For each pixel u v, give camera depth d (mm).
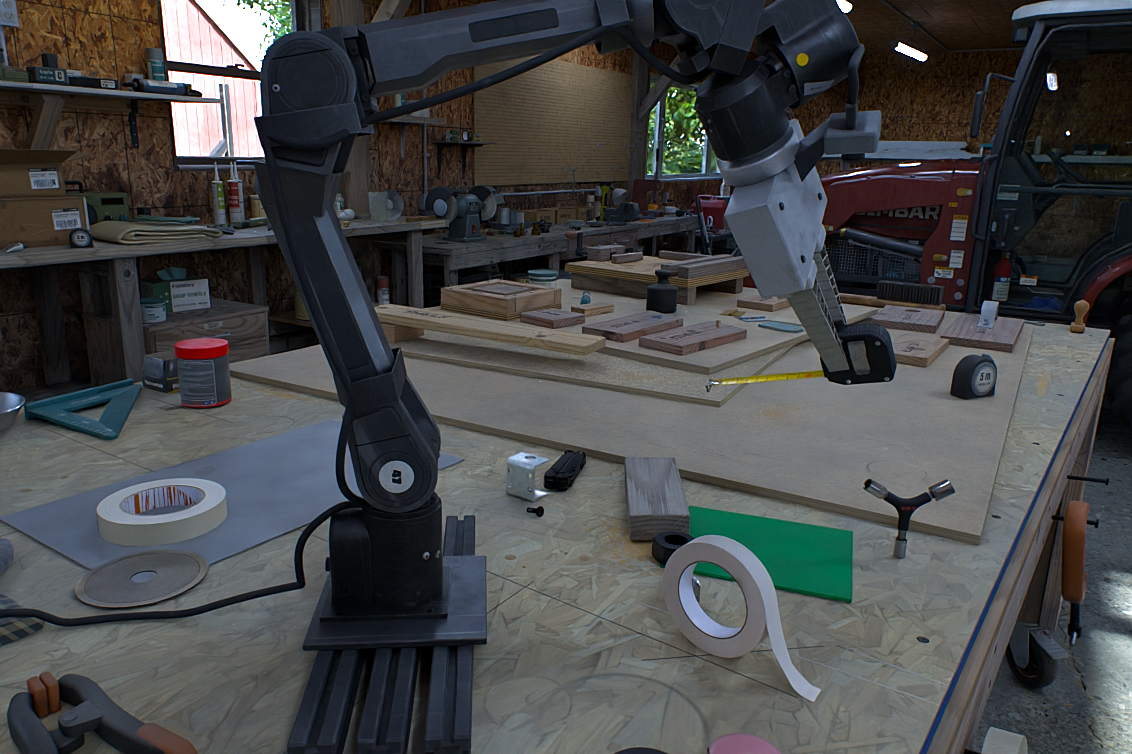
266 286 4610
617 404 1352
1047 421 1371
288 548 869
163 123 3964
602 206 7068
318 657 634
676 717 627
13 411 1156
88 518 920
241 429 1221
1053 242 9744
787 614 772
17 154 2993
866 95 10407
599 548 888
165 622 733
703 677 676
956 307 4482
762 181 641
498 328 1585
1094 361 1792
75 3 3559
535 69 6444
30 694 606
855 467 1108
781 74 611
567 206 7212
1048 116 9520
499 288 1958
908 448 1187
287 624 733
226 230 3783
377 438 631
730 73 614
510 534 914
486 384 1444
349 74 565
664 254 2437
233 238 3651
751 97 609
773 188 627
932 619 772
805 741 607
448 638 652
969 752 737
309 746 550
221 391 1316
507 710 630
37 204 3127
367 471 637
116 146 3792
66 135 3604
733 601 791
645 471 1016
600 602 782
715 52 597
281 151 571
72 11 3554
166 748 554
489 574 827
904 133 10282
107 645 698
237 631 722
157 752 556
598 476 1083
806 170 644
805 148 632
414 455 638
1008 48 9561
